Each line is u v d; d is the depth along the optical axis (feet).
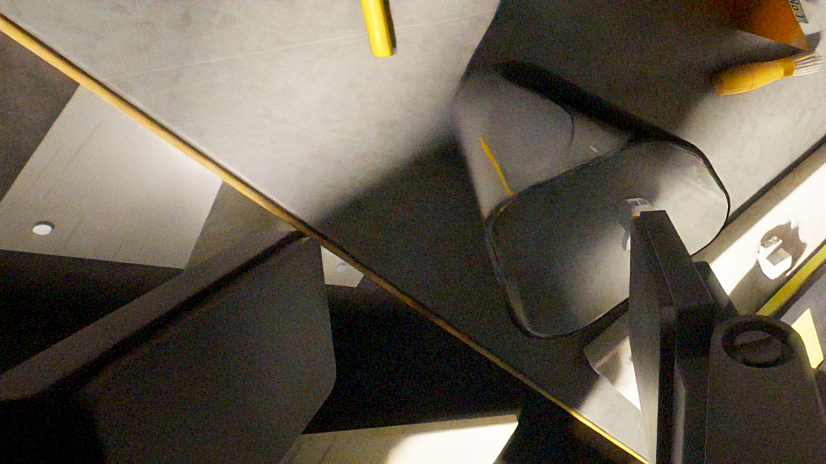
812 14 1.268
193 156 0.590
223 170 0.615
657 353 0.196
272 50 0.598
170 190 2.549
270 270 0.202
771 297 1.574
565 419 5.472
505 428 1.353
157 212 2.549
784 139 1.405
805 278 1.579
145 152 2.435
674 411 0.193
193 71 0.560
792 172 1.478
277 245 0.217
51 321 2.474
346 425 3.756
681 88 1.066
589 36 0.872
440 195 0.805
